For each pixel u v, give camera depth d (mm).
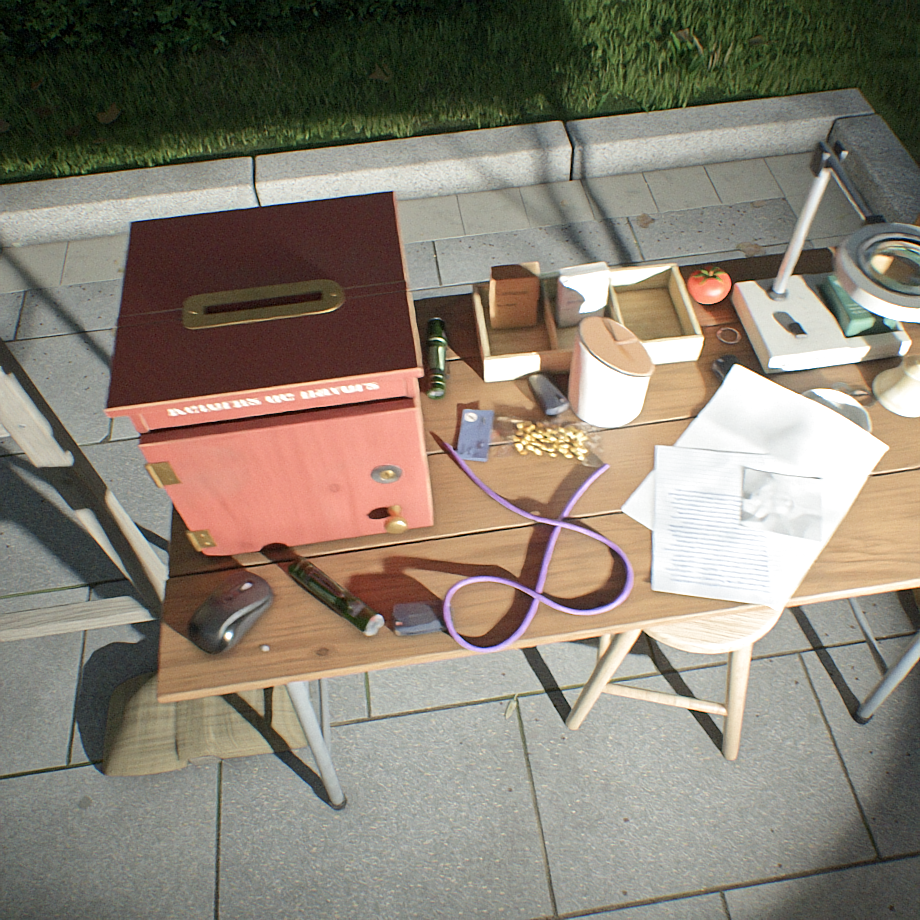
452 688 1697
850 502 1018
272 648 933
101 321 2327
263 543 988
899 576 962
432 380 1119
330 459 871
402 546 1003
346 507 951
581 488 1036
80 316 2341
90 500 1198
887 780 1571
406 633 933
